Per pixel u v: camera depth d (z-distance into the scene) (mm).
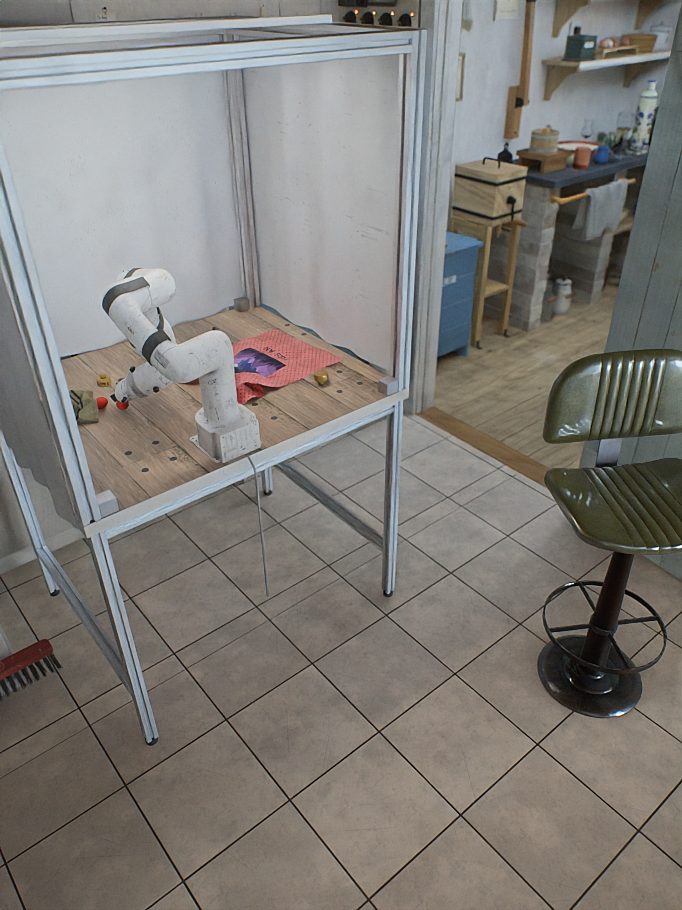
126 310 1481
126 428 1755
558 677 2057
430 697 2029
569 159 3816
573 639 2173
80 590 2391
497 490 2830
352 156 1792
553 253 4435
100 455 1658
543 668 2089
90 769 1854
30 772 1848
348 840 1697
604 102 4263
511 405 3379
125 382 1762
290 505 2761
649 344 2189
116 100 1860
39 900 1593
